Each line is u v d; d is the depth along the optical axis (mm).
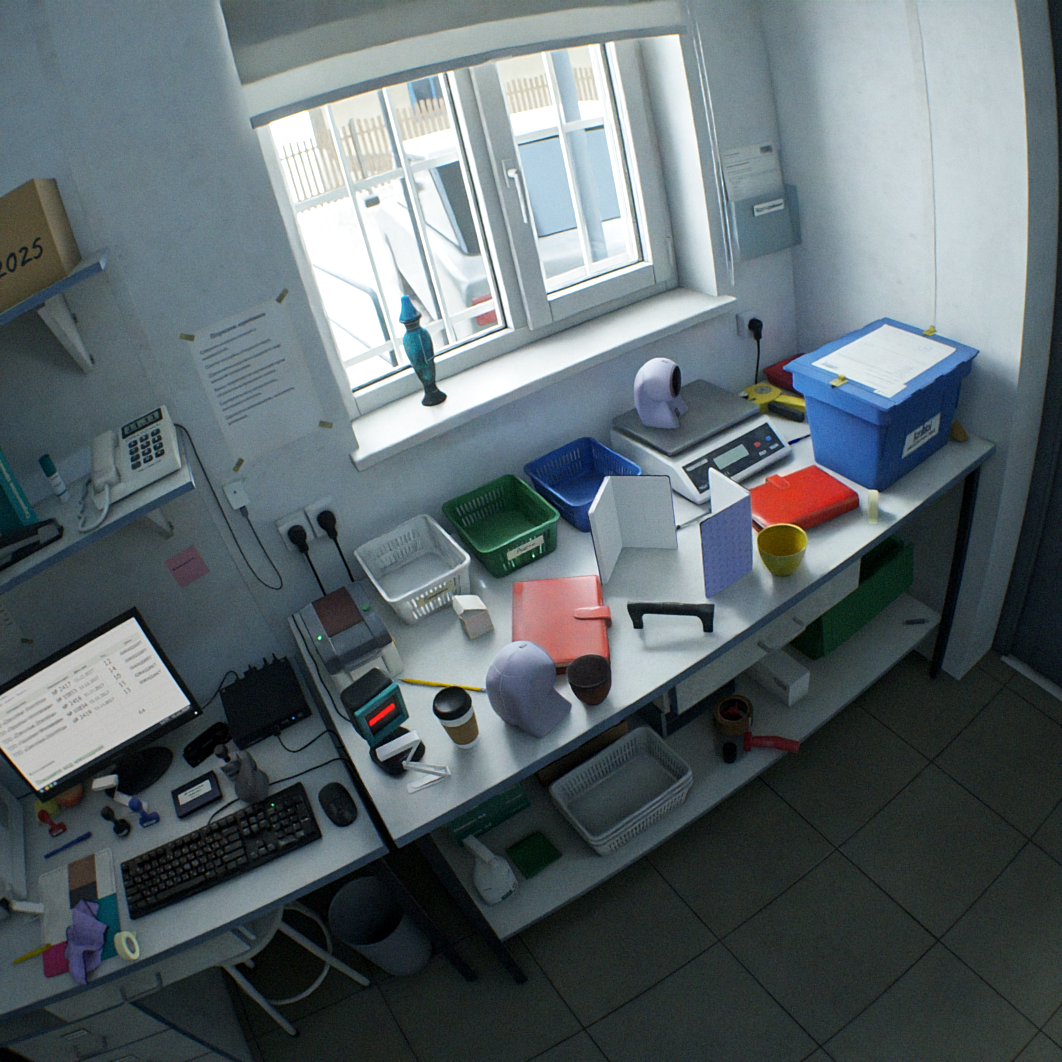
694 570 1467
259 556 1540
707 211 1739
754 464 1668
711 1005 1468
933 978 1356
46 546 1053
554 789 1683
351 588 1413
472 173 1577
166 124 1057
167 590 1453
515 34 1282
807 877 1690
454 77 1423
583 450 1798
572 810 1707
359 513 1626
